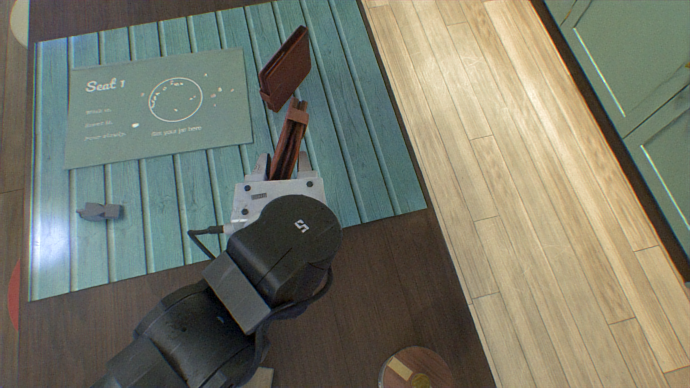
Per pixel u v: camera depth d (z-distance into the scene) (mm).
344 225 665
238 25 812
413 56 1947
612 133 1813
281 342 601
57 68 767
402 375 493
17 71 1876
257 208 388
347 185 691
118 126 721
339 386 581
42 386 574
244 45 794
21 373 580
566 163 1755
